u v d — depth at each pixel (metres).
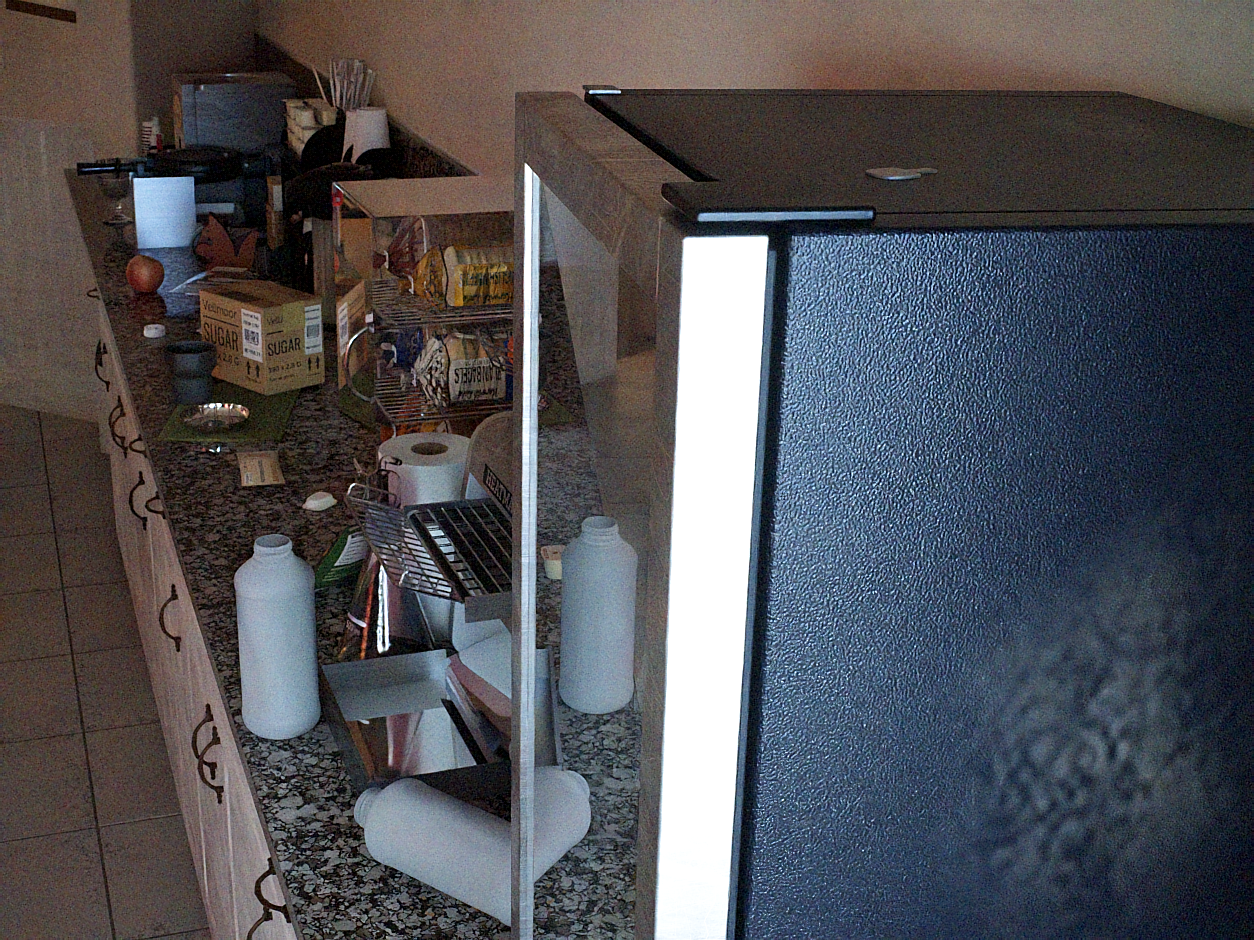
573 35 2.511
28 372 5.640
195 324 3.389
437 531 2.022
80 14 4.823
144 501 3.208
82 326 5.474
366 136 3.491
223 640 2.052
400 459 2.010
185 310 3.489
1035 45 1.415
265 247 3.746
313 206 3.291
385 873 1.596
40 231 5.424
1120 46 1.308
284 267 3.786
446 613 2.064
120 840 3.243
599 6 2.395
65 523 4.741
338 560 2.105
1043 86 1.410
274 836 1.649
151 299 3.566
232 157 4.086
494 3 2.876
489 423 1.874
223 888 2.465
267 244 4.082
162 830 3.282
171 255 3.950
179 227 4.021
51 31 5.160
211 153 4.131
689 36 2.103
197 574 2.234
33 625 4.119
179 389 2.873
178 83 4.270
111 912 3.024
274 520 2.421
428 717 1.883
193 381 2.869
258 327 2.910
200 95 4.237
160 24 4.883
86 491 4.978
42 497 4.924
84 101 4.915
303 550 2.321
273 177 4.017
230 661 2.000
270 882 1.872
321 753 1.804
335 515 2.446
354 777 1.735
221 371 3.023
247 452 2.657
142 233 3.999
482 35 2.963
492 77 2.930
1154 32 1.268
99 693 3.802
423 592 1.634
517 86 2.799
